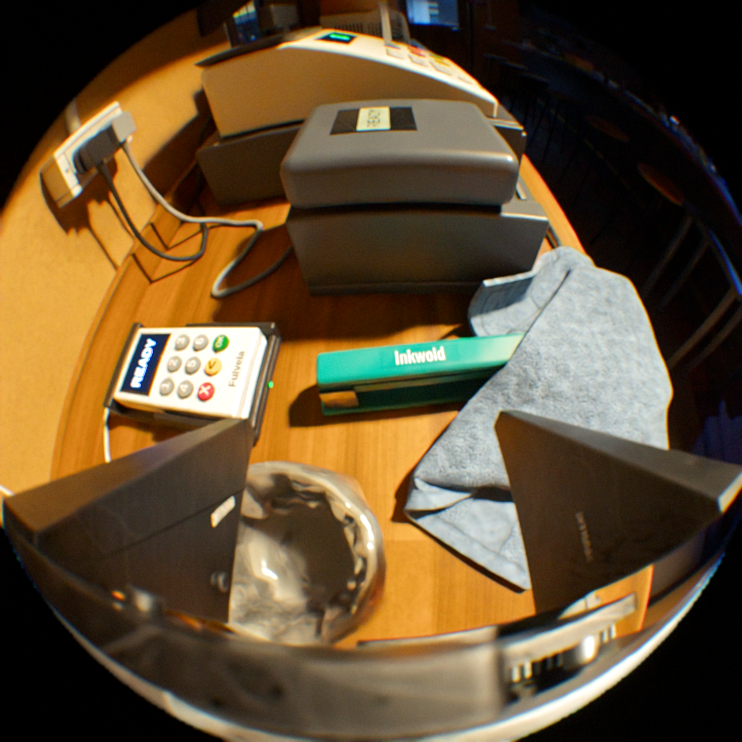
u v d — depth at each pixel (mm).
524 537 87
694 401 1057
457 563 188
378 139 177
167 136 341
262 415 237
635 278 1429
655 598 641
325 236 225
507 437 108
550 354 198
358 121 196
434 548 195
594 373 191
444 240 224
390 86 260
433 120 191
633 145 1386
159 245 346
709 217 672
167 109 314
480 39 2383
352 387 217
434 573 186
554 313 216
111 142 196
